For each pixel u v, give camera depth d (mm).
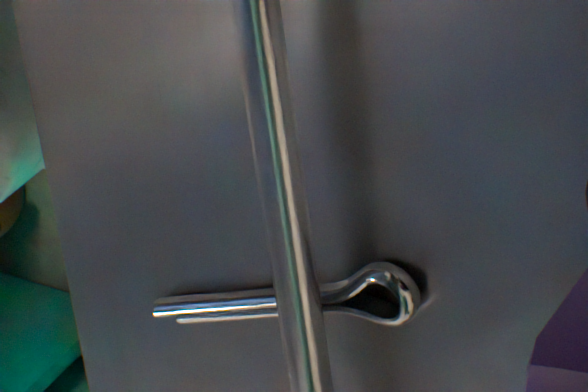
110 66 395
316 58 362
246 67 348
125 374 452
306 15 357
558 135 339
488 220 360
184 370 438
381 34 349
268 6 341
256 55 346
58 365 1780
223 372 431
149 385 449
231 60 374
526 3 327
